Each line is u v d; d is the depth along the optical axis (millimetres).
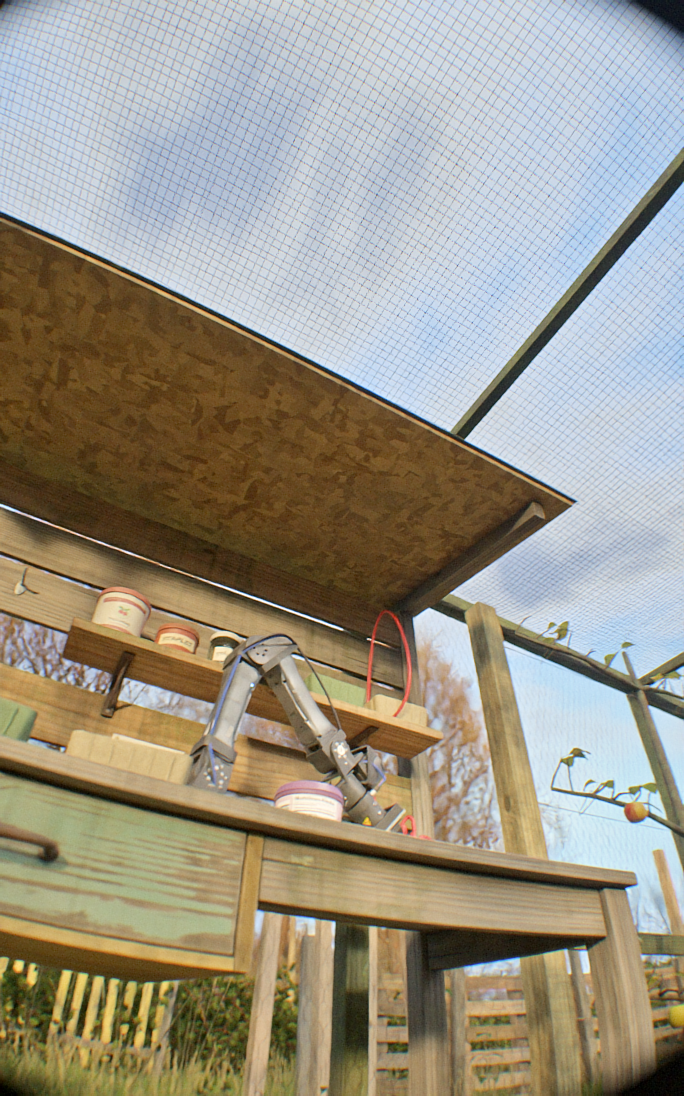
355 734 1269
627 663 1894
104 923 478
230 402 1203
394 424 1202
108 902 492
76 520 1335
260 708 1200
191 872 546
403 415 1186
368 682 1416
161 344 1103
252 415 1225
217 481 1407
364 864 642
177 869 542
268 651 1060
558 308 1318
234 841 588
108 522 1379
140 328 1077
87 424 1297
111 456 1376
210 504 1482
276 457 1318
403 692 1511
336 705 1186
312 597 1562
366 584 1706
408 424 1198
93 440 1337
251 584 1481
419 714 1308
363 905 608
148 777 562
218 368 1136
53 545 1258
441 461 1273
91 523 1351
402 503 1399
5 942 528
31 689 1032
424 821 1270
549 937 836
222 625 1350
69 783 539
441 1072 910
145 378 1174
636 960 713
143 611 1137
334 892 603
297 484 1384
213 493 1446
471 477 1302
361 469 1320
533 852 1220
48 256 968
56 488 1365
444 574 1567
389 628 1637
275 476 1370
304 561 1644
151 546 1398
